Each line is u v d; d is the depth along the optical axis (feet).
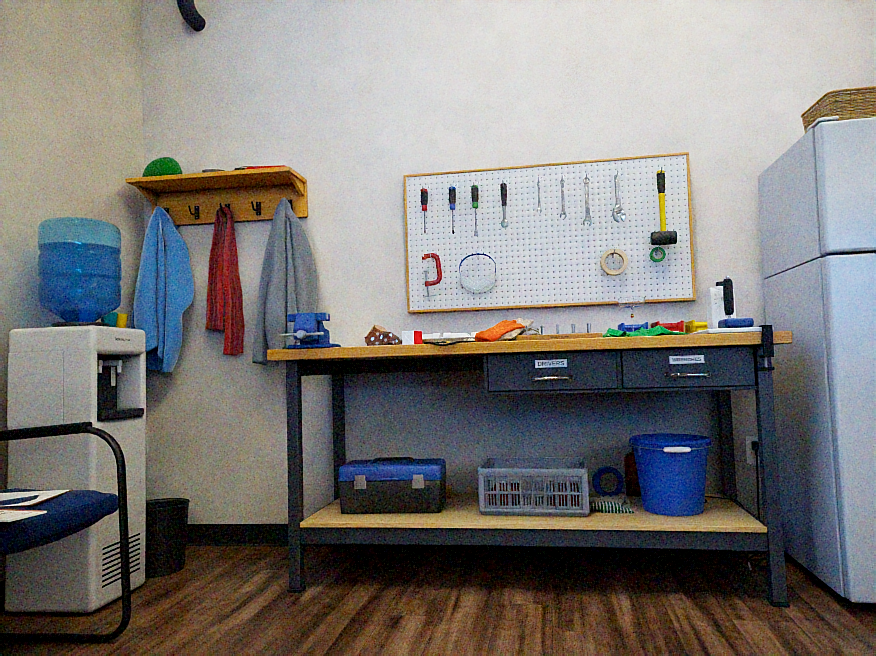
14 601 7.665
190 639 6.774
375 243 10.235
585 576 8.330
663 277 9.515
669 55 9.676
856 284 7.049
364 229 10.274
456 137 10.115
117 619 7.423
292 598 7.856
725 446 9.003
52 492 6.429
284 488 10.273
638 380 7.537
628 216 9.570
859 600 6.904
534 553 9.392
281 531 10.236
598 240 9.620
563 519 7.830
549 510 7.997
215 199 10.612
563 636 6.532
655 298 9.455
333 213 10.366
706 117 9.551
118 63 10.409
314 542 8.082
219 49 10.803
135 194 10.663
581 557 9.142
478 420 9.851
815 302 7.437
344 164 10.377
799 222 7.813
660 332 7.477
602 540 7.553
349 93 10.420
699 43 9.618
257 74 10.679
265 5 10.713
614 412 9.549
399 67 10.311
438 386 9.971
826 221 7.130
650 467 7.970
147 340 10.006
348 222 10.321
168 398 10.650
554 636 6.537
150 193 10.609
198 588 8.361
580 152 9.808
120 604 7.903
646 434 8.658
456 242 9.949
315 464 10.214
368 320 10.193
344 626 6.948
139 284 10.137
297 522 8.094
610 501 8.361
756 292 9.329
